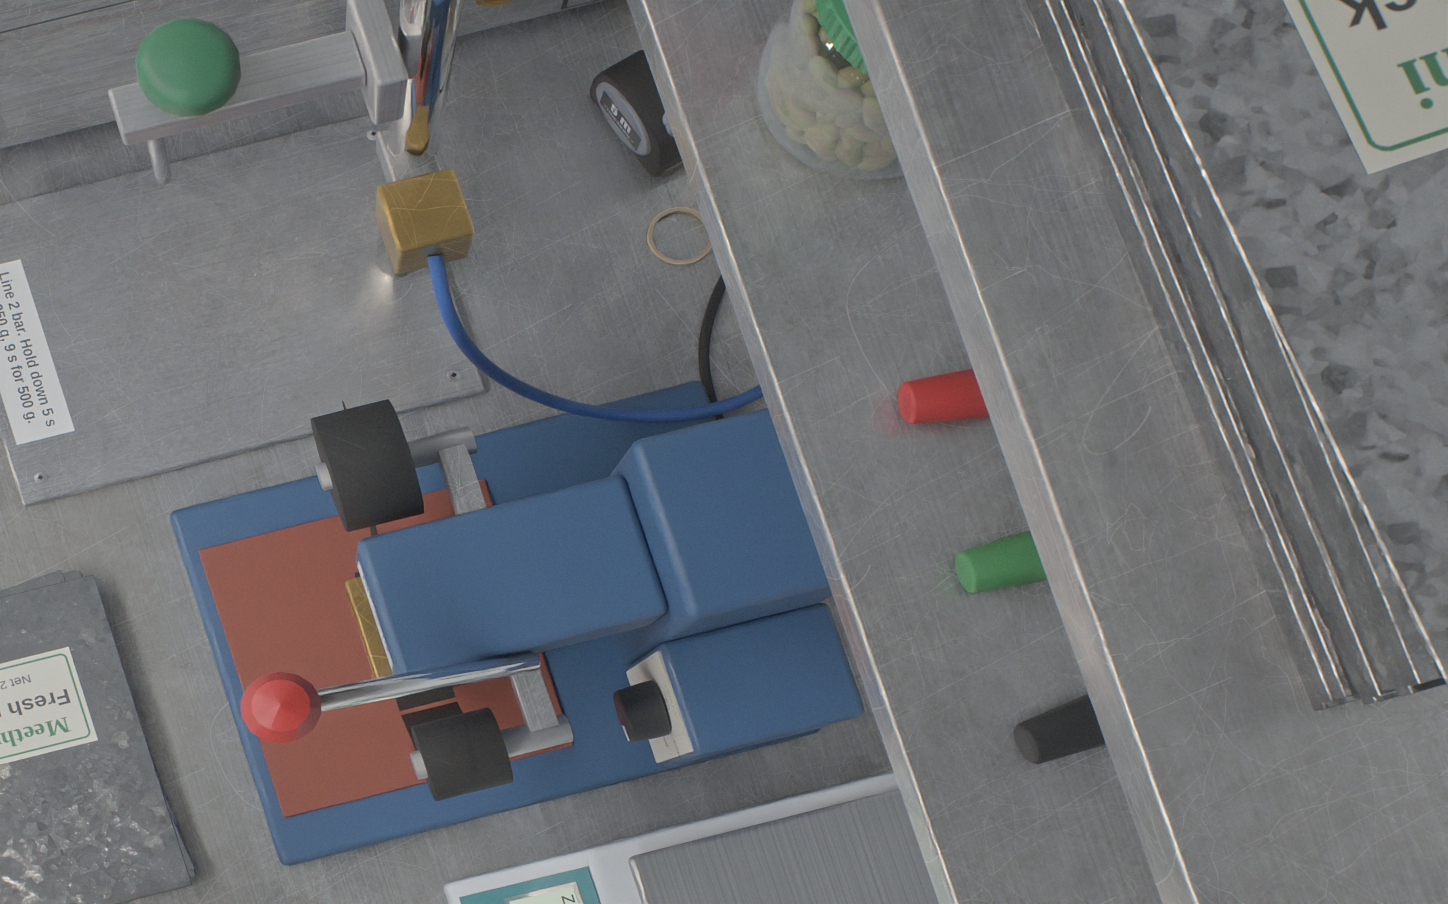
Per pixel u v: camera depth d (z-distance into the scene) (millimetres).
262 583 1447
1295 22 573
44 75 1367
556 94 1508
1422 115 571
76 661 1456
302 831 1436
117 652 1457
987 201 637
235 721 1446
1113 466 631
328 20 1391
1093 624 628
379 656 1345
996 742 944
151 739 1471
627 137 1478
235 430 1481
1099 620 627
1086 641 637
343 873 1464
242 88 1093
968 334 651
